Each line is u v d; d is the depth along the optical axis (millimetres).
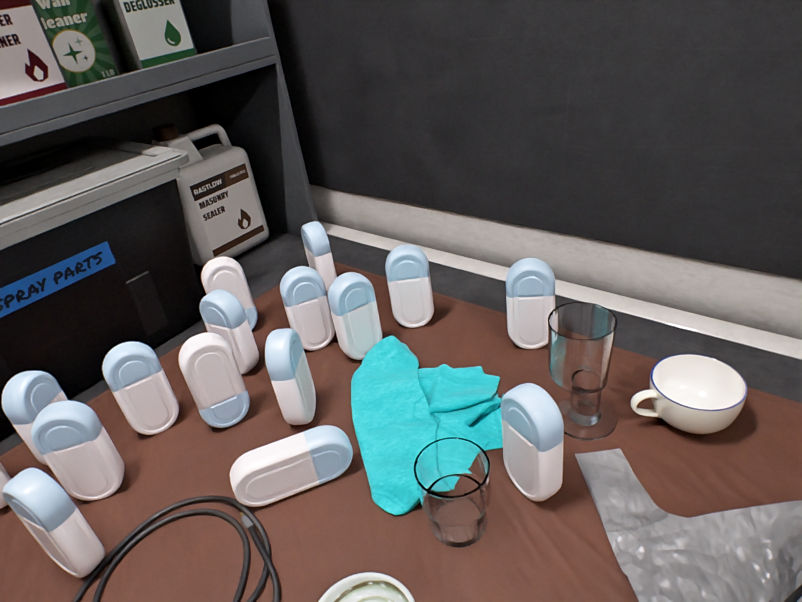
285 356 654
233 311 770
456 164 969
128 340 883
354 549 565
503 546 545
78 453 626
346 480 640
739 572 478
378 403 713
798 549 463
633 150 764
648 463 603
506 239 986
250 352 809
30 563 604
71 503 538
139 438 747
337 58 1023
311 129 1164
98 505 659
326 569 551
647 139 746
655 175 762
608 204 826
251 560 570
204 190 1071
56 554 563
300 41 1061
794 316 742
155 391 723
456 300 924
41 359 786
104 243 799
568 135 813
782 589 449
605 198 825
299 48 1072
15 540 633
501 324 851
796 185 663
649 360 739
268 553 567
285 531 594
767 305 757
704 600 465
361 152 1104
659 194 771
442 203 1034
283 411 695
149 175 807
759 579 475
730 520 505
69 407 611
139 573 575
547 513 569
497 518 572
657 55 689
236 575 558
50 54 832
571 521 558
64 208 732
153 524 617
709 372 653
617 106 749
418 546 558
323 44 1028
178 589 554
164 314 915
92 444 627
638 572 495
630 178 786
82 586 564
